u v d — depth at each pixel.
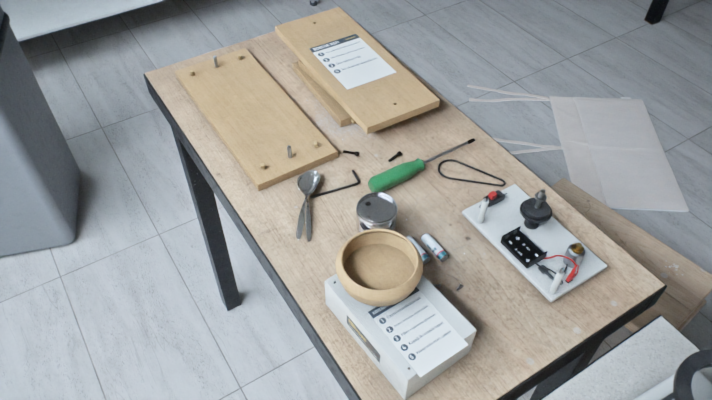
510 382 0.743
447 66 2.551
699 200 2.037
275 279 0.871
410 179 0.979
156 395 1.559
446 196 0.954
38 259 1.851
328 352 0.770
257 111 1.068
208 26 2.748
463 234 0.901
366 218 0.846
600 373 0.773
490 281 0.844
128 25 2.747
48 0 2.444
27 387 1.573
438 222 0.917
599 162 2.148
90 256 1.860
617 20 2.804
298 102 1.112
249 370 1.607
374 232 0.785
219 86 1.116
